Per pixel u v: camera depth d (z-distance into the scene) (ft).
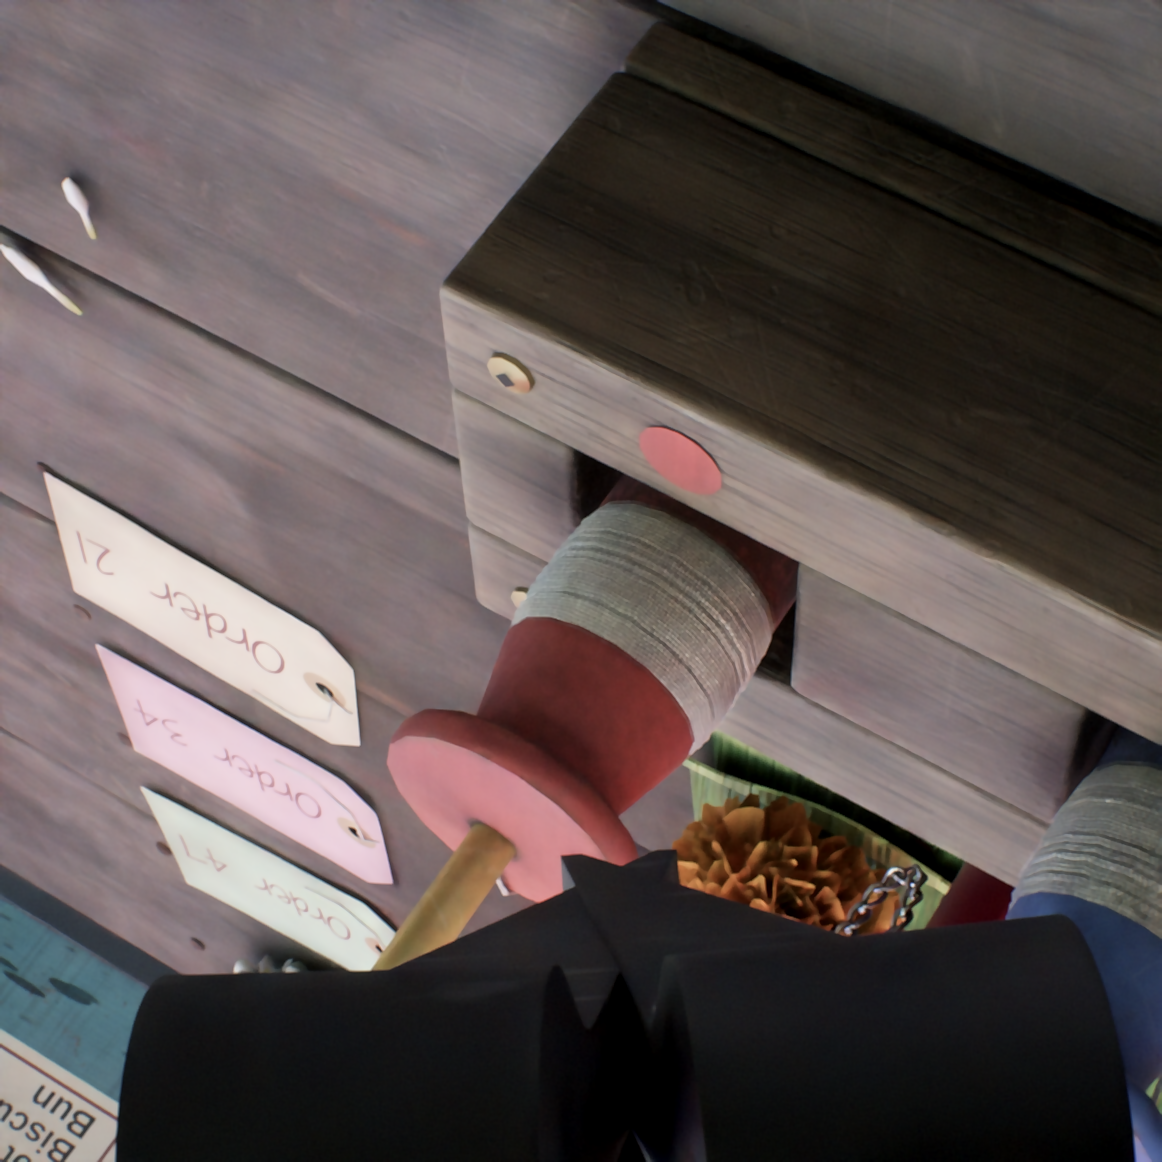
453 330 1.386
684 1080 0.438
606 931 0.570
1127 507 1.286
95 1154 11.077
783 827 1.981
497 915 2.617
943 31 1.340
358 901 2.792
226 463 2.183
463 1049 0.425
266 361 2.030
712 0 1.419
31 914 11.599
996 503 1.289
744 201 1.383
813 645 1.427
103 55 1.806
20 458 2.414
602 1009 0.505
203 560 2.358
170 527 2.344
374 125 1.690
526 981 0.435
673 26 1.446
